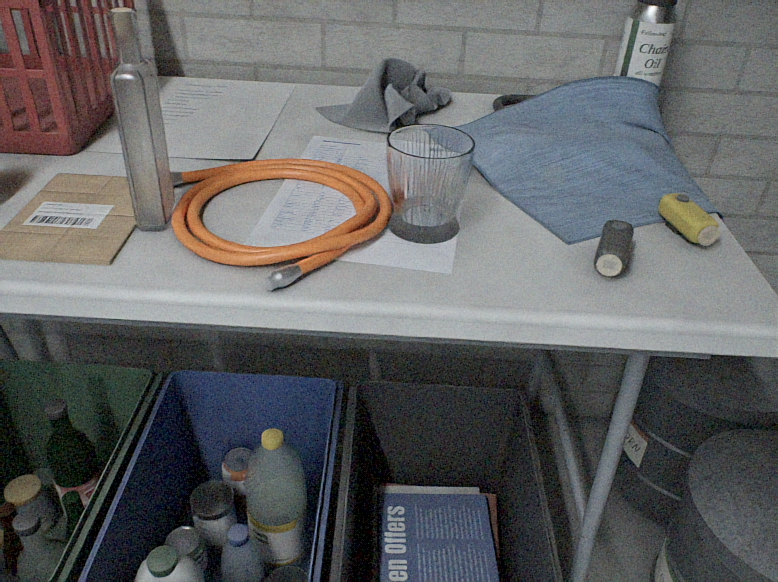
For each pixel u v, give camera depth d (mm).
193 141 888
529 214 763
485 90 1136
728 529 901
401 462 1313
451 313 619
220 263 658
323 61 1119
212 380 1217
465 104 1048
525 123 945
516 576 1123
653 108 970
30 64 1068
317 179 798
